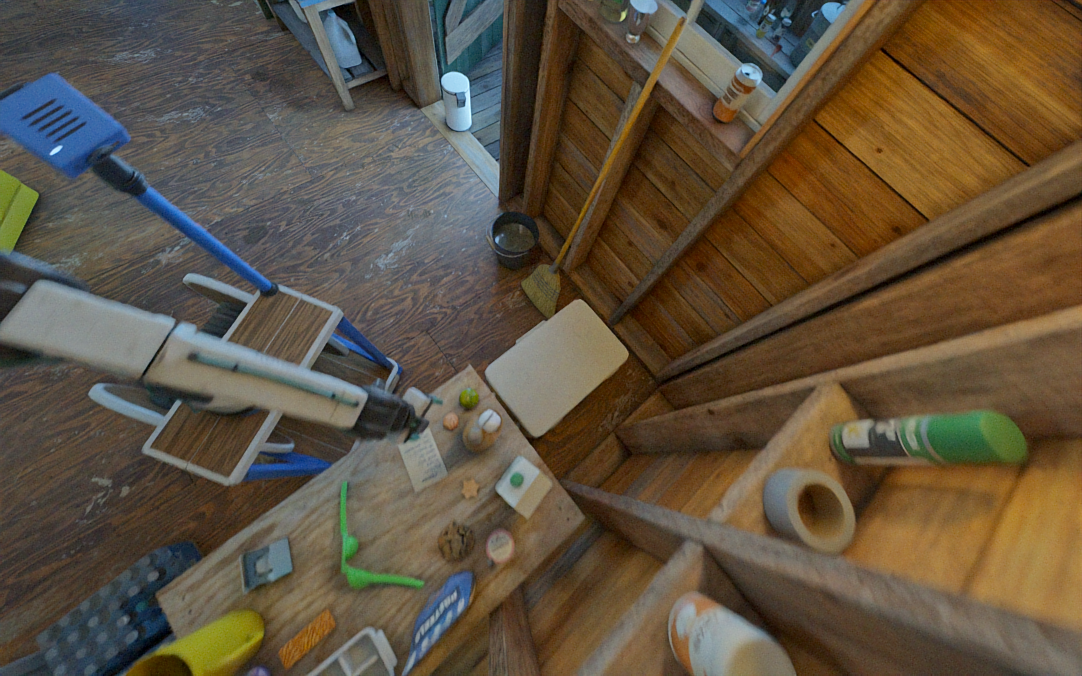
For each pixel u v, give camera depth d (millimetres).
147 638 1287
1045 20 578
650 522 697
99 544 1433
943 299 735
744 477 593
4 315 353
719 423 1023
